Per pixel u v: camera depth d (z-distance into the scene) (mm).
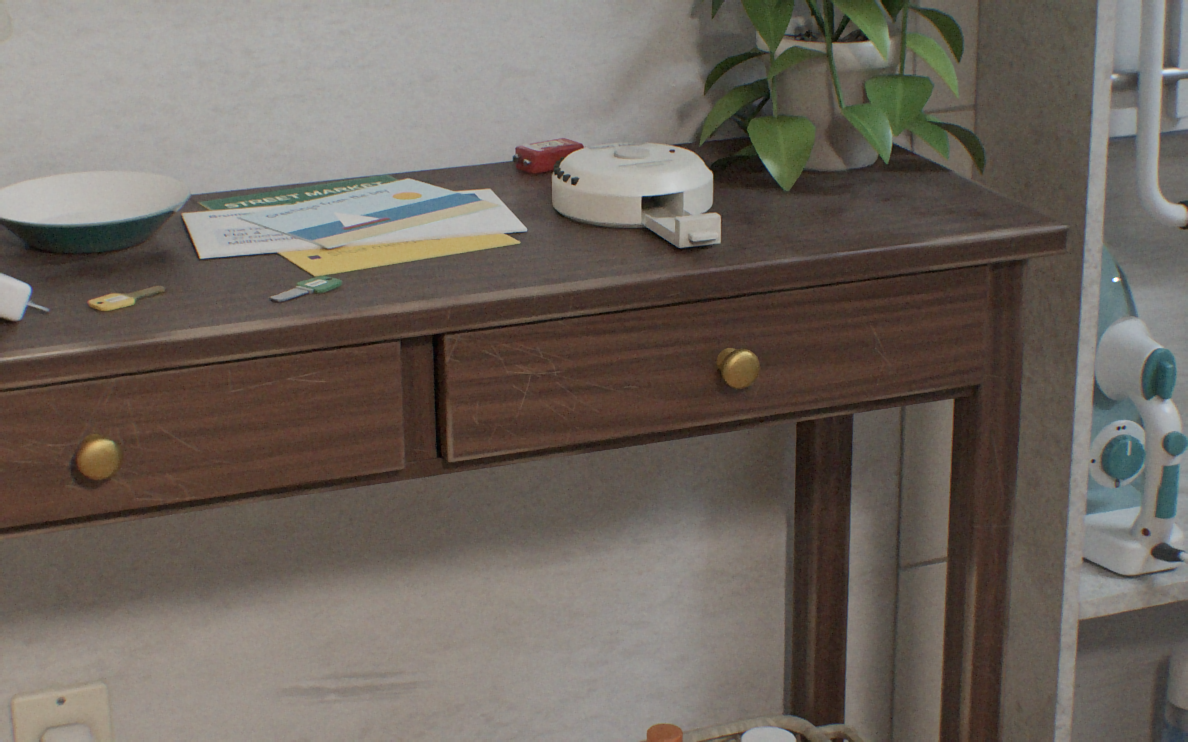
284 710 1925
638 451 1972
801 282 1585
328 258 1579
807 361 1616
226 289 1521
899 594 2106
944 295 1640
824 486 1967
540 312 1521
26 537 1800
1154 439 1954
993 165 1964
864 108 1730
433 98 1813
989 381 1689
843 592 2007
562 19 1831
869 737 2149
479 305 1504
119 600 1843
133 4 1707
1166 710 2159
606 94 1864
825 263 1587
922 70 1954
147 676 1871
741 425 1632
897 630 2117
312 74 1772
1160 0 1855
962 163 1995
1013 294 1674
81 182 1683
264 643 1900
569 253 1590
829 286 1604
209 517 1850
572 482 1958
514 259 1578
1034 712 2018
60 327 1450
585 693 2024
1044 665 1992
